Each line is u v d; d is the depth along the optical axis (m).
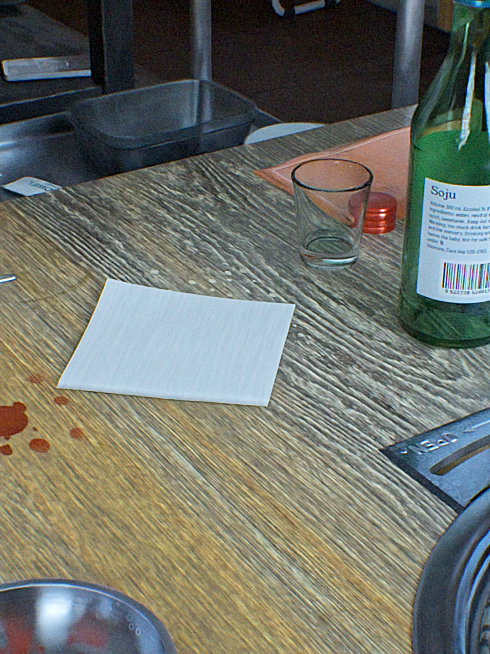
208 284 0.839
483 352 0.767
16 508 0.639
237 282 0.841
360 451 0.681
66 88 1.717
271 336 0.778
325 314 0.806
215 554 0.610
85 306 0.813
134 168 1.427
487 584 0.610
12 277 0.839
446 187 0.721
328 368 0.751
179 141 1.434
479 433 0.692
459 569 0.597
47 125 1.561
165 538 0.620
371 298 0.823
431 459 0.672
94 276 0.847
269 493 0.650
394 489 0.653
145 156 1.424
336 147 1.032
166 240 0.893
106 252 0.877
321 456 0.677
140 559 0.607
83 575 0.597
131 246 0.885
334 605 0.580
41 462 0.672
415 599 0.582
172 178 0.983
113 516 0.634
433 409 0.715
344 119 3.104
